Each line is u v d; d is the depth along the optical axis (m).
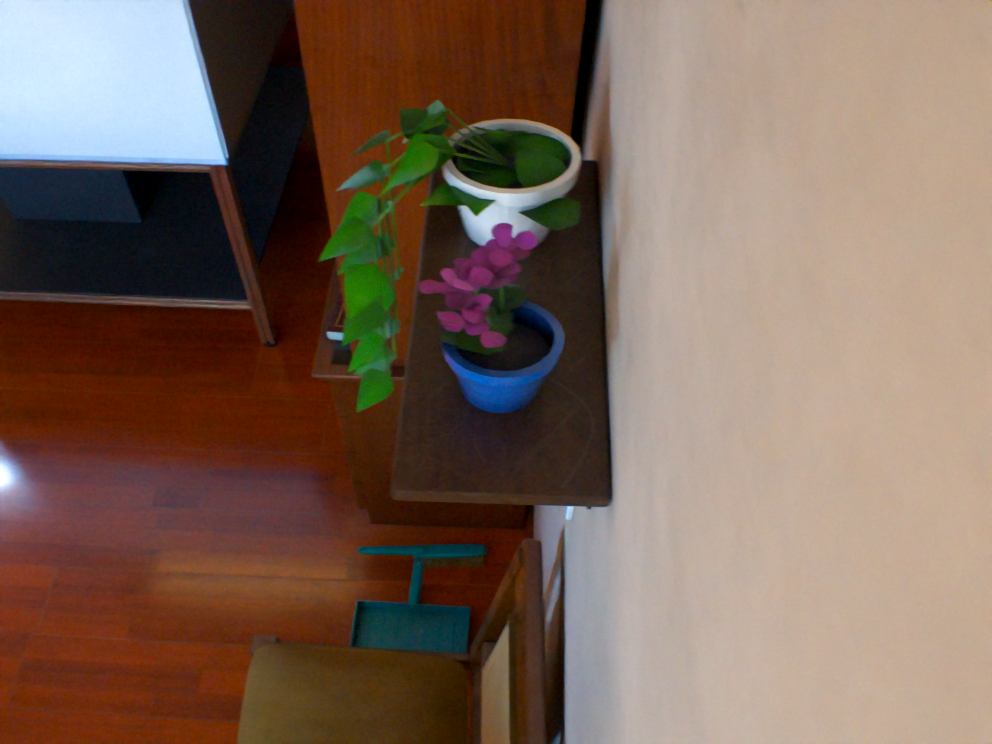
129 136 2.048
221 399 2.625
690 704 0.480
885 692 0.246
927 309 0.236
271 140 2.992
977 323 0.210
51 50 1.853
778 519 0.352
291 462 2.503
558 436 0.877
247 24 2.149
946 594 0.217
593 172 1.113
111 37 1.823
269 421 2.583
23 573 2.275
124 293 2.565
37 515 2.378
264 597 2.260
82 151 2.090
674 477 0.561
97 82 1.921
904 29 0.253
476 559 2.341
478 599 2.274
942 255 0.228
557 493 0.839
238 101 2.138
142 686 2.110
